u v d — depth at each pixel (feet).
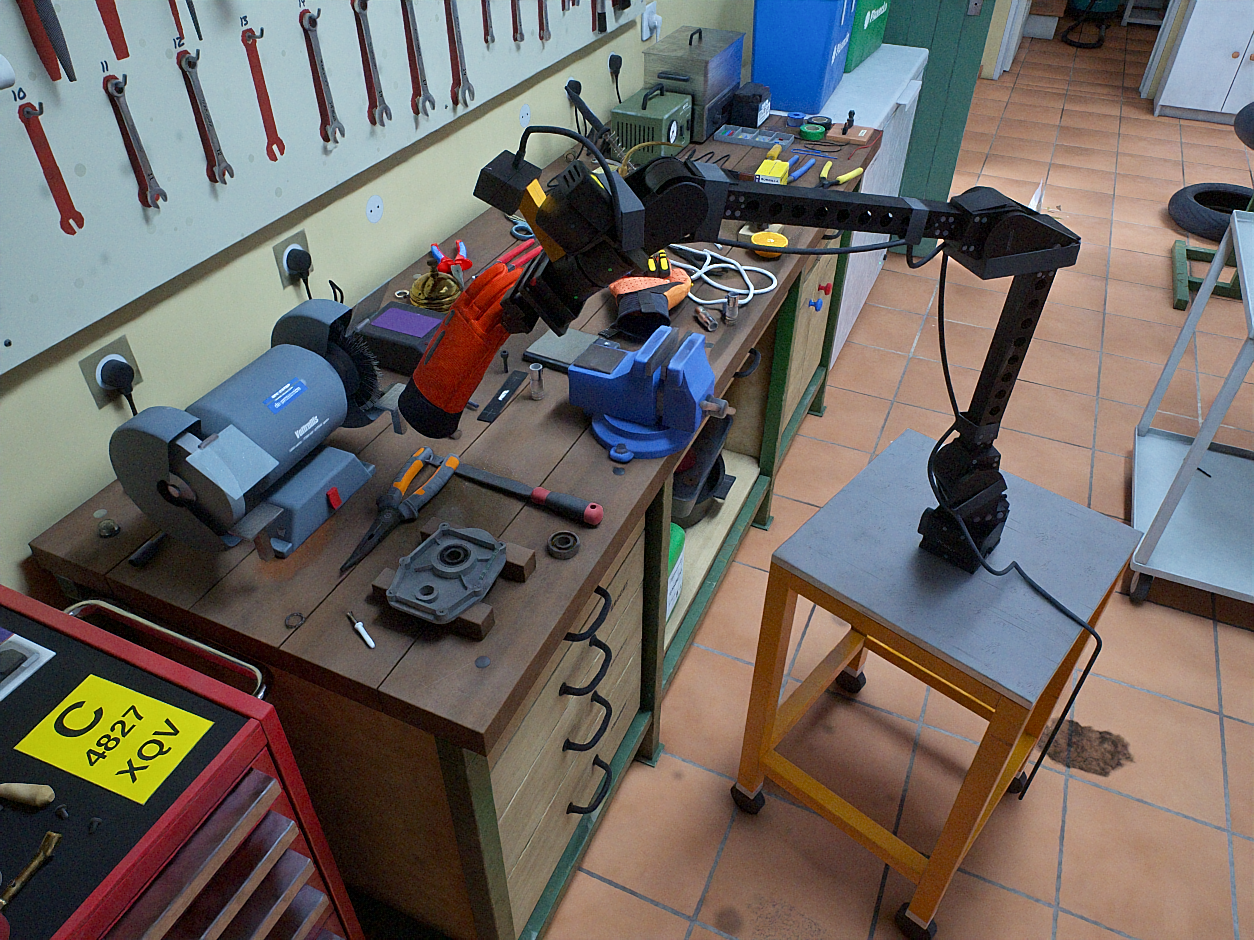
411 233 5.813
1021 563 4.525
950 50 10.719
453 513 3.956
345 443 4.343
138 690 3.179
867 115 8.504
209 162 4.061
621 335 5.112
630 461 4.243
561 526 3.898
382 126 4.986
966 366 10.266
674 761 6.344
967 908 5.563
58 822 2.797
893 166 10.200
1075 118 16.762
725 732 6.528
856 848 5.857
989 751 4.192
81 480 4.050
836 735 6.512
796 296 6.709
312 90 4.515
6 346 3.432
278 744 3.199
